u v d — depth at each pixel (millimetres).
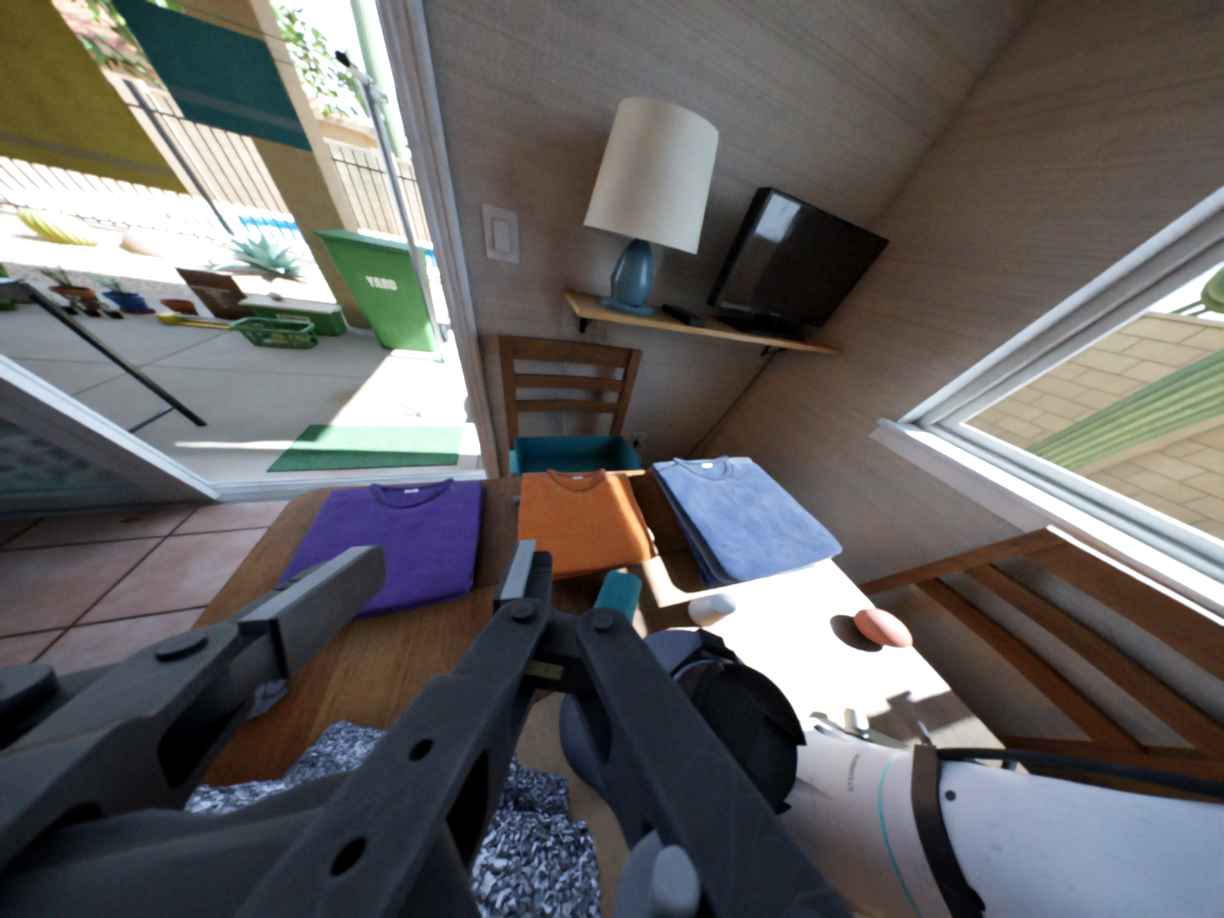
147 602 795
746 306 775
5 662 662
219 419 1373
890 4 508
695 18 470
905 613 793
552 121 520
